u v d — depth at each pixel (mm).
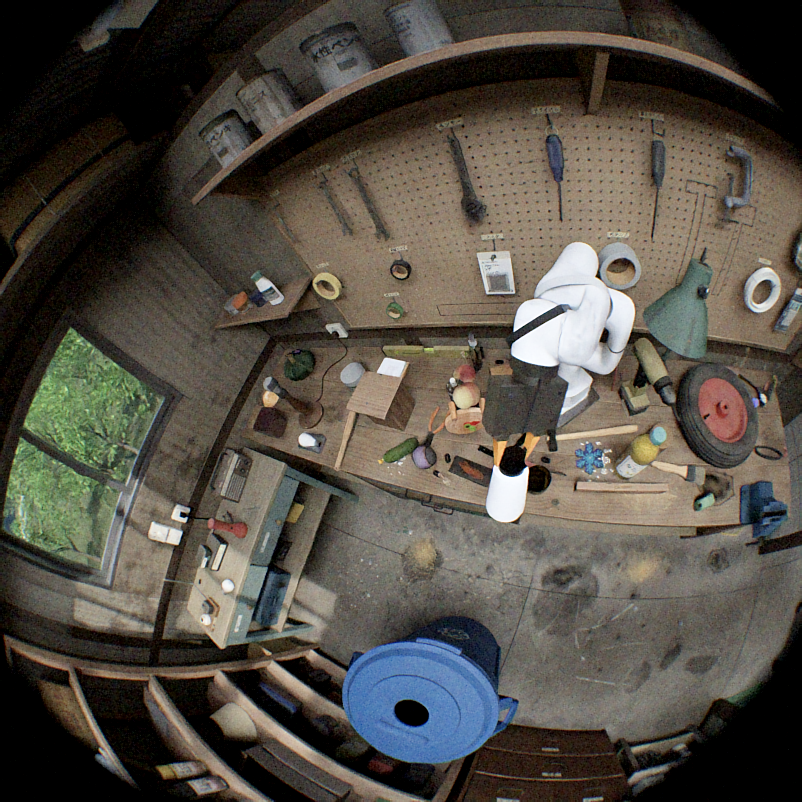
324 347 1507
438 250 726
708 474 491
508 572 1263
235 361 1378
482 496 804
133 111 497
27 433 445
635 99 199
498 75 301
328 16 221
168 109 497
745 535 606
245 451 1421
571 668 797
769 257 213
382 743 461
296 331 1442
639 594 861
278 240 889
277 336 1558
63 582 430
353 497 1806
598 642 821
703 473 492
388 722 516
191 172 643
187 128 481
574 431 783
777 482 289
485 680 554
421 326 1040
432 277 821
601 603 944
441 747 407
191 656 912
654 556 928
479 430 924
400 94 393
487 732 418
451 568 1396
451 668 602
